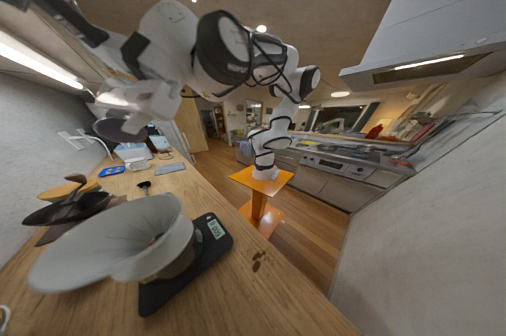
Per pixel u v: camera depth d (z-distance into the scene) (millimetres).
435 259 325
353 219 1045
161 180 500
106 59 176
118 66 186
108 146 905
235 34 152
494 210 290
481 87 721
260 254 233
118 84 186
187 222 195
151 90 147
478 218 305
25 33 220
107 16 1026
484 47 443
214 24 141
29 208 282
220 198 394
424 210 466
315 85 404
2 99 369
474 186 367
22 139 356
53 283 83
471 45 446
